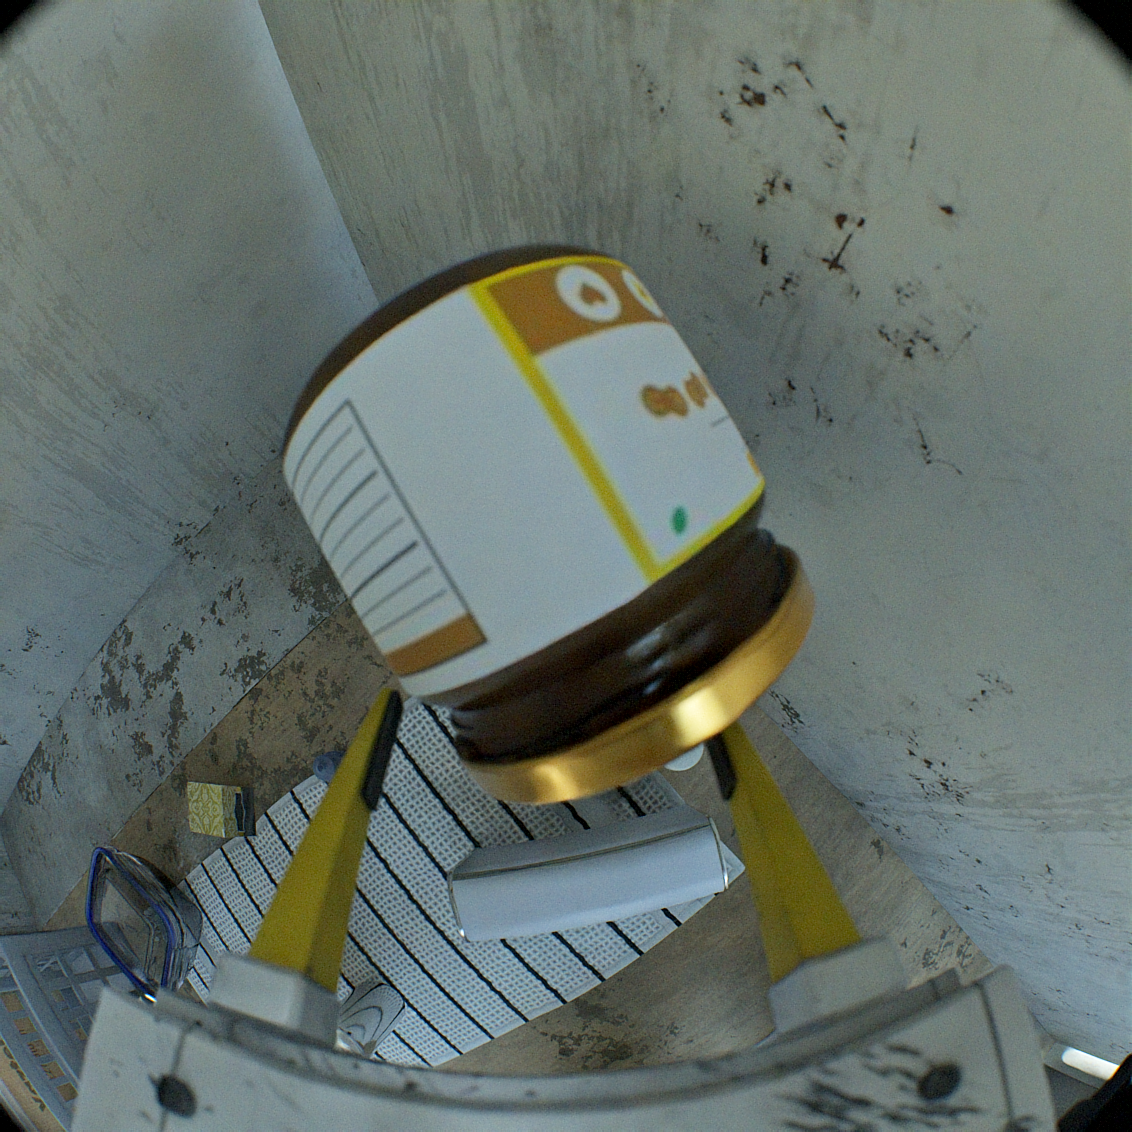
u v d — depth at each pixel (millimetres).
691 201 123
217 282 327
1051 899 145
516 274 79
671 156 113
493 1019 324
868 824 363
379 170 240
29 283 171
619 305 88
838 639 234
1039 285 56
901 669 199
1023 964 201
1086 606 87
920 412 113
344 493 88
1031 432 82
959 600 142
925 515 136
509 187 179
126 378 317
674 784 397
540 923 267
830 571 205
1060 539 88
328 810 83
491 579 83
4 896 290
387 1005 303
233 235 302
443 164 195
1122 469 58
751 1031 300
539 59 105
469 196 205
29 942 182
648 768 86
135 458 387
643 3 66
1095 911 103
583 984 335
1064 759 116
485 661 87
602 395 82
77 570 392
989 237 59
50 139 98
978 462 104
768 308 135
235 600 484
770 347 147
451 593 85
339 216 368
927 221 70
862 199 80
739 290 139
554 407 80
